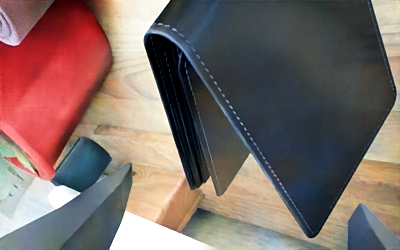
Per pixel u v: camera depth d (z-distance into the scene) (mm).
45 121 297
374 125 204
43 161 304
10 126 273
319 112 174
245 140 150
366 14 176
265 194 365
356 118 192
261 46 143
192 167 212
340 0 164
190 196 441
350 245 149
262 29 142
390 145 246
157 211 423
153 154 440
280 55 150
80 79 313
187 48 125
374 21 181
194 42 126
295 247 439
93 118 501
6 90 273
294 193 177
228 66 137
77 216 118
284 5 145
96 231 128
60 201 472
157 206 427
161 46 139
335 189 197
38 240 106
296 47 155
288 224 393
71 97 311
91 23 306
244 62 141
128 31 300
